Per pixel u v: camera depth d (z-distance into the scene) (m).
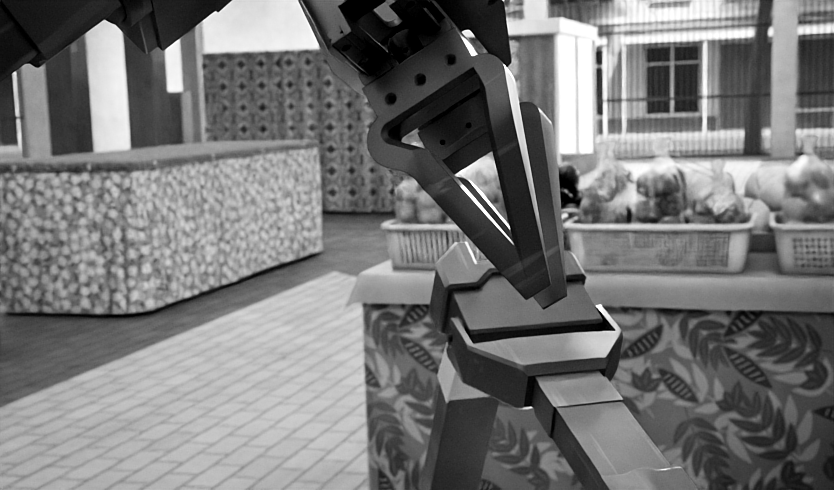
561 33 17.797
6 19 0.425
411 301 3.009
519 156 0.404
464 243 0.796
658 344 2.853
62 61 12.013
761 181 3.316
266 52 14.192
